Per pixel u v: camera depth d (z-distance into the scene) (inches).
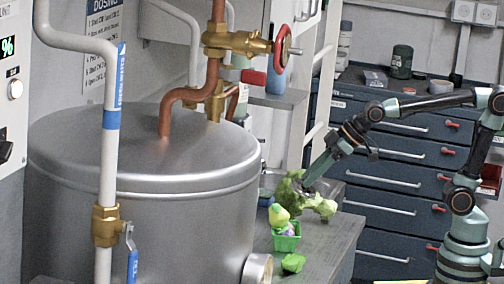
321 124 156.00
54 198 70.05
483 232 103.37
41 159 70.48
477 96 99.93
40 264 72.35
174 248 69.55
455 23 184.39
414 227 173.83
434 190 171.28
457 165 169.12
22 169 68.66
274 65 66.93
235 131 76.58
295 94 132.25
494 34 182.81
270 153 156.82
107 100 64.16
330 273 104.03
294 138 142.85
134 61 99.40
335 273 105.64
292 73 154.13
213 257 71.42
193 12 96.53
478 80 185.62
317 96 173.31
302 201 114.02
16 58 56.91
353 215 119.92
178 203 68.67
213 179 69.43
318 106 156.90
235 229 72.39
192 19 83.50
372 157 102.49
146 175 67.82
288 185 114.58
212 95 75.95
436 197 171.46
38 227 71.91
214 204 70.10
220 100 76.04
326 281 102.14
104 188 65.68
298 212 114.39
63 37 64.09
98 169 68.02
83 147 70.04
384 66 186.67
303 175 104.01
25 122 59.24
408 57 179.83
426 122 168.93
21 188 68.97
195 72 84.57
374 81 173.89
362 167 173.98
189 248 69.99
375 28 188.87
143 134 71.56
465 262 103.05
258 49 67.84
